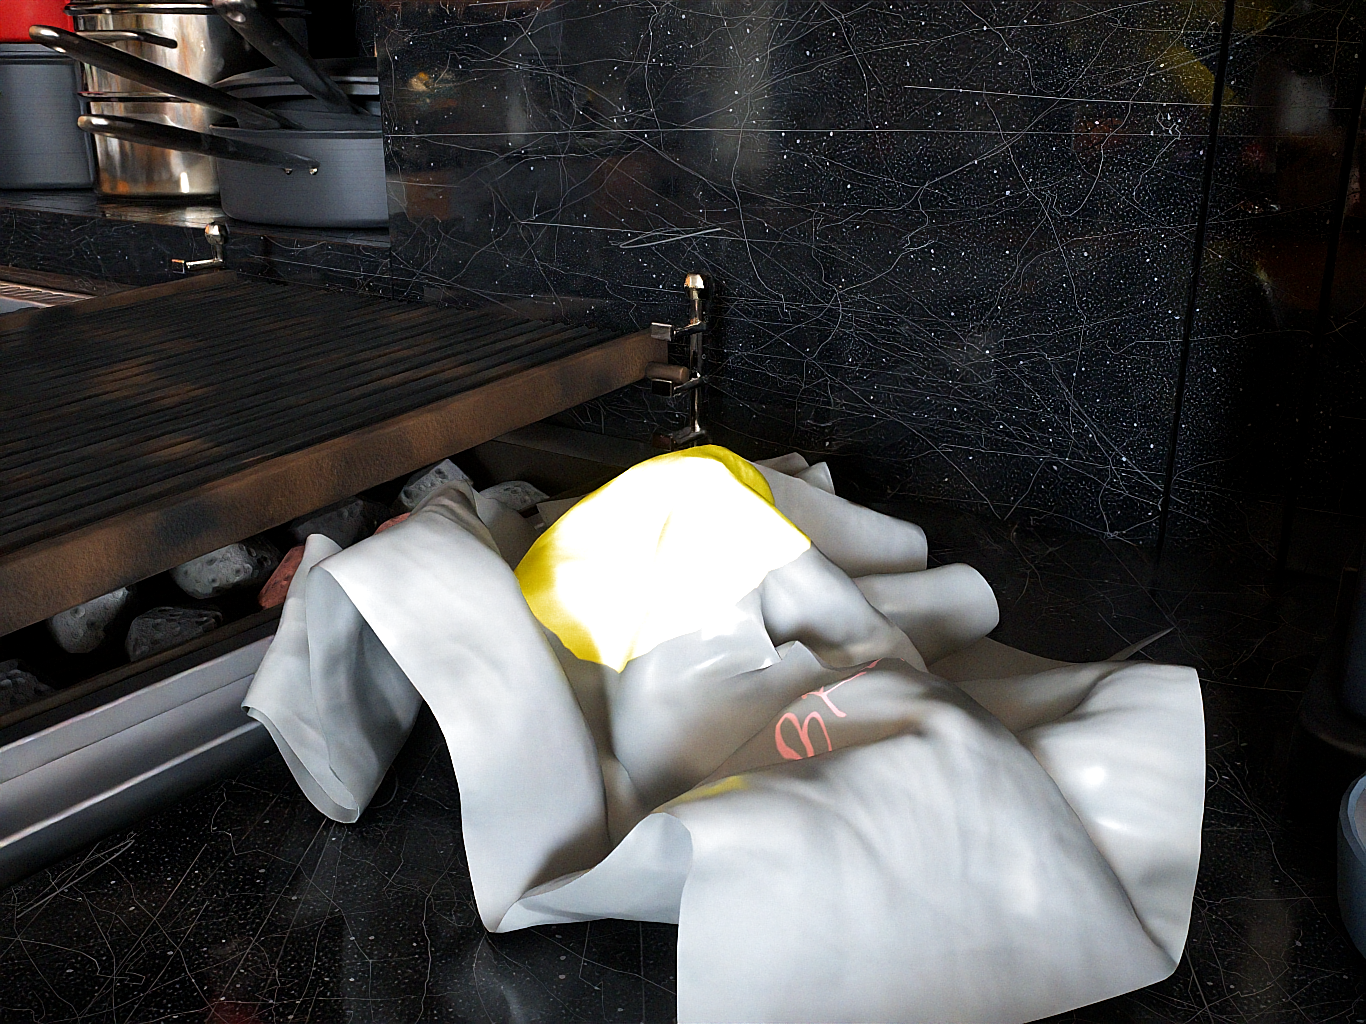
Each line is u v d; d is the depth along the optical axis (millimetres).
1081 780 318
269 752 416
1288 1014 287
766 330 657
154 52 1042
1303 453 524
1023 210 563
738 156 639
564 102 692
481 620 311
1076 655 464
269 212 907
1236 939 312
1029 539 579
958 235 583
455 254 769
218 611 475
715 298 669
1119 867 314
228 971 301
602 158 687
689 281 593
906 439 627
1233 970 301
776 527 336
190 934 314
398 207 787
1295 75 489
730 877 246
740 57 624
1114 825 317
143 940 312
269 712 352
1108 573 540
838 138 605
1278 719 418
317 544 390
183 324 673
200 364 591
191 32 1042
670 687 324
